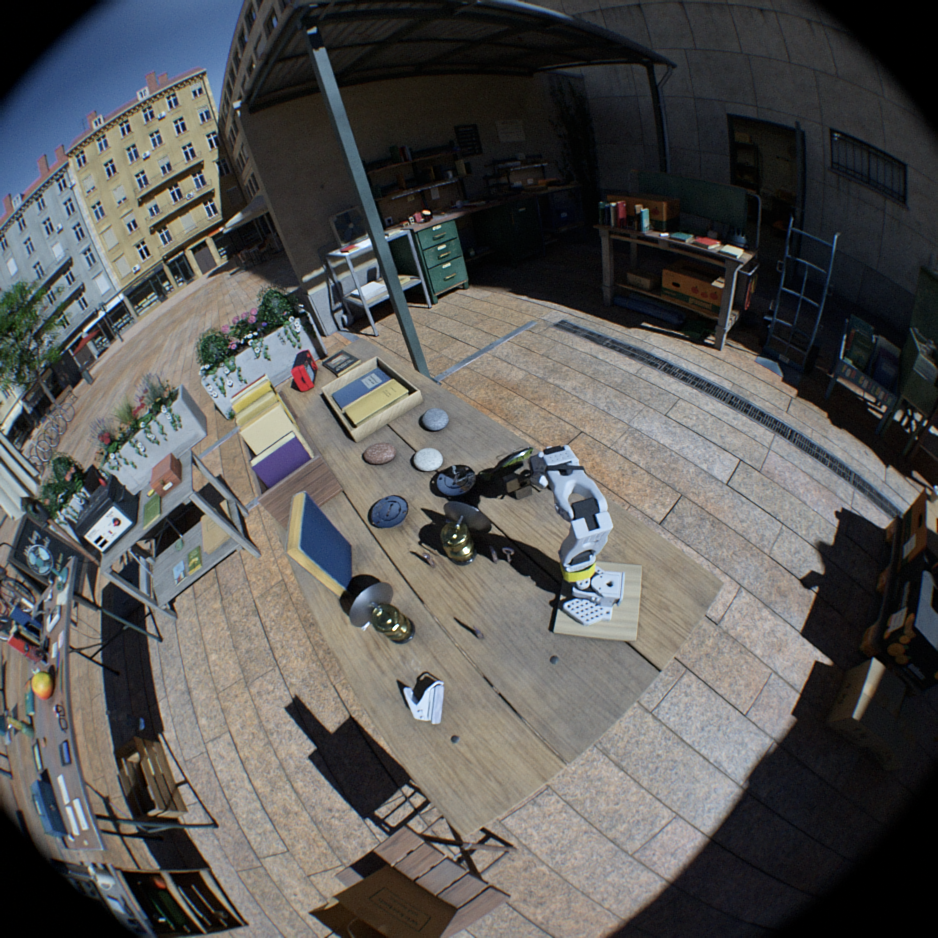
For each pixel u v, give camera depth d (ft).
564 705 1.531
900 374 3.174
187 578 5.037
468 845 1.871
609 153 13.331
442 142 10.013
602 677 1.583
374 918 0.698
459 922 0.924
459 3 2.737
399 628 1.784
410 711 1.668
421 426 3.312
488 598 2.076
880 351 3.591
